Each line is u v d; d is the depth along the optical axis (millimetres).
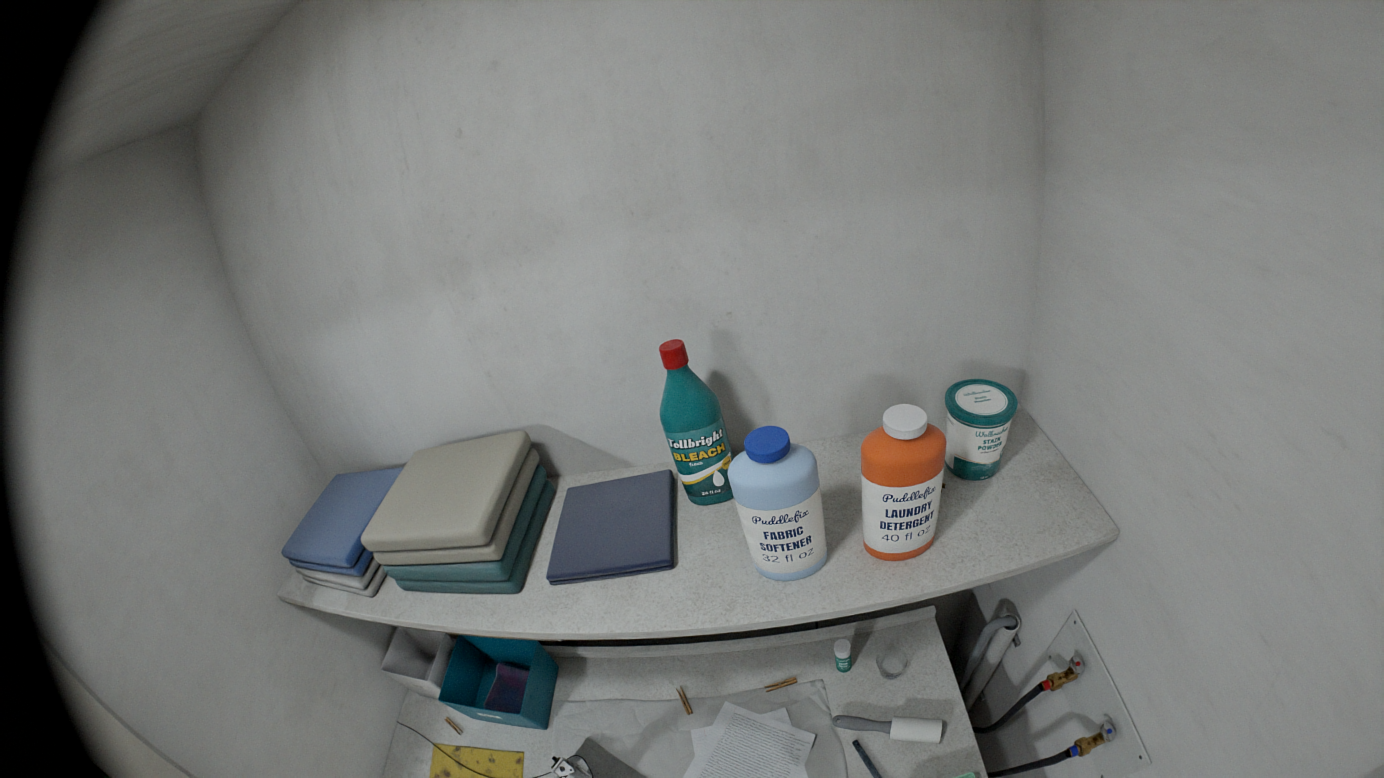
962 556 554
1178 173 336
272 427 577
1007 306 703
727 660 929
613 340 662
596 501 687
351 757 480
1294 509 239
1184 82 279
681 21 441
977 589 1128
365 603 510
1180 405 404
